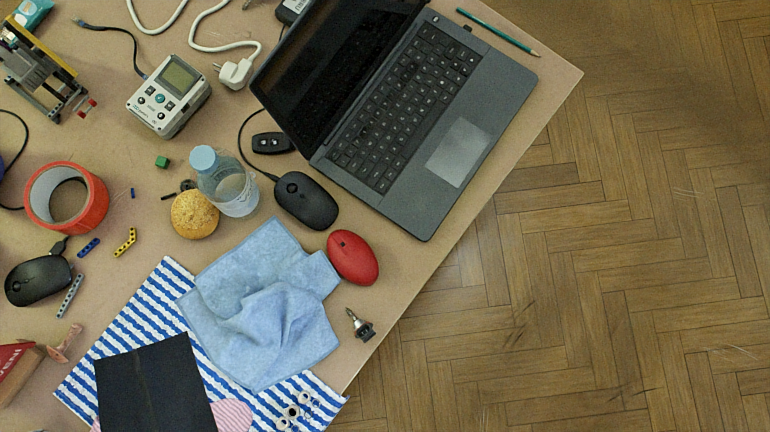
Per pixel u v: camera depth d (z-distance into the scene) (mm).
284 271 934
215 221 952
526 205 1712
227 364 912
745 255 1682
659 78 1786
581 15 1827
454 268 1678
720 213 1706
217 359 913
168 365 923
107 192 976
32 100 1005
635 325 1646
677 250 1686
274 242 962
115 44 1033
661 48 1805
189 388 916
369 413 1604
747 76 1786
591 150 1743
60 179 975
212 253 962
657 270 1675
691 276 1672
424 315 1653
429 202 962
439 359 1630
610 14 1827
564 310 1655
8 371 899
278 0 1048
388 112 993
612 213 1707
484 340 1640
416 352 1634
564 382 1617
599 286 1667
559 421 1598
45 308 946
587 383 1617
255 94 800
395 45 1008
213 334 931
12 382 899
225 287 935
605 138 1750
